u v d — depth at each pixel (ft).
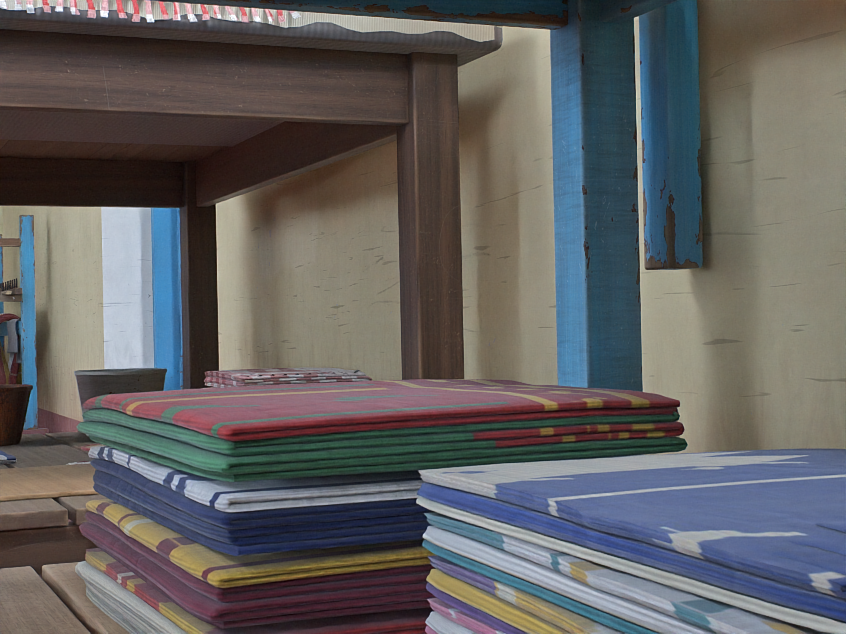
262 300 9.054
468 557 1.978
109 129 7.411
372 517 2.403
